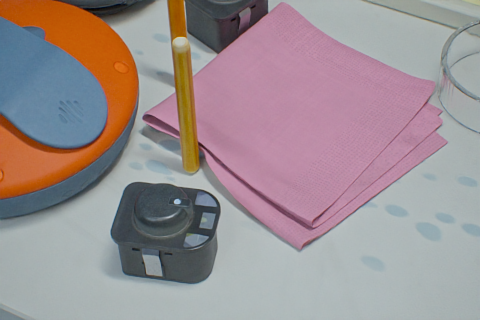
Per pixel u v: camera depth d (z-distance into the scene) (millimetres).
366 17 758
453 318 598
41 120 626
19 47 654
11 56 648
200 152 680
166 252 601
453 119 693
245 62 717
